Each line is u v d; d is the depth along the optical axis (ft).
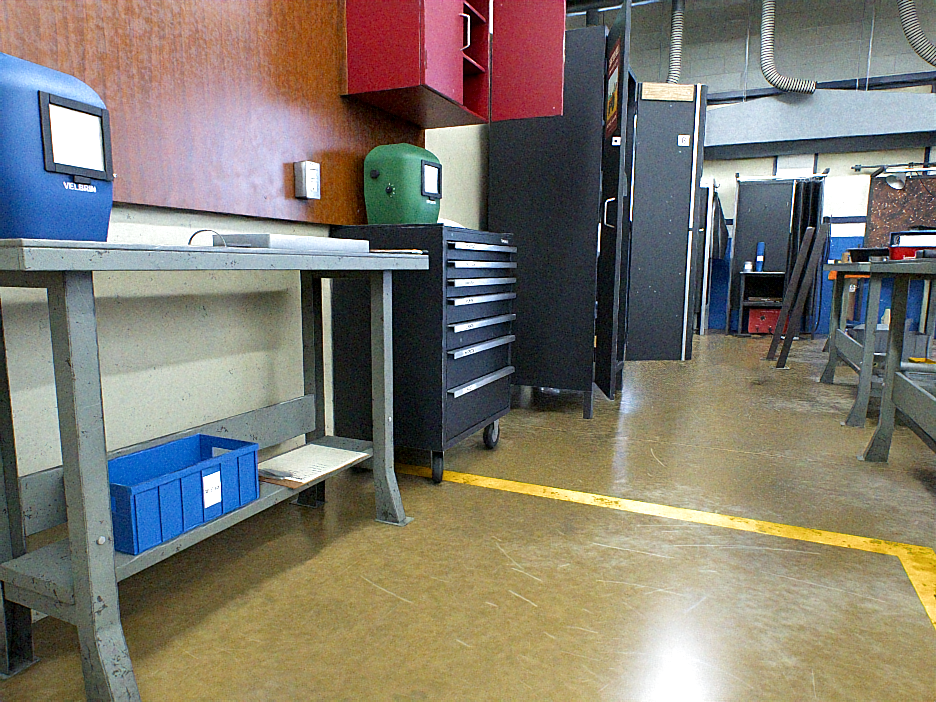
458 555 5.687
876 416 11.186
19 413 4.386
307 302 6.463
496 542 5.961
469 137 10.869
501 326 8.599
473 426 7.942
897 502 7.065
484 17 8.287
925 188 22.999
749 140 22.660
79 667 4.070
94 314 3.398
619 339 13.346
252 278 6.354
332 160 7.121
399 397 7.304
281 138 6.338
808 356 18.771
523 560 5.600
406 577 5.279
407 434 7.324
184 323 5.622
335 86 7.080
